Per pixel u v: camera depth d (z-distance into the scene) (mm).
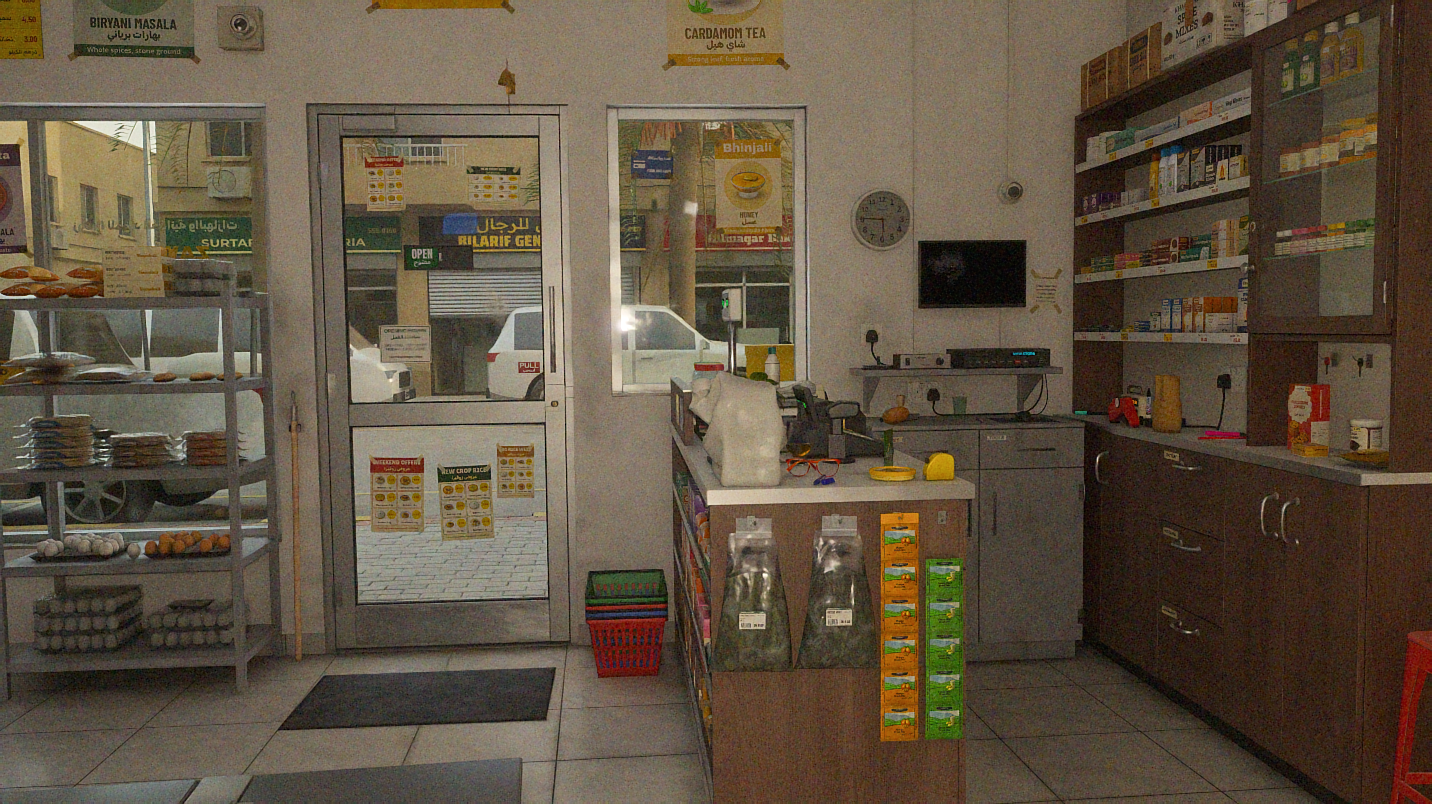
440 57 4292
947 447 4081
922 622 2589
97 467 3962
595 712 3685
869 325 4477
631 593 4410
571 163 4355
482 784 1150
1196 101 3927
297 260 4299
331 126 4307
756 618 2463
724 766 2575
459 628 4465
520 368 4439
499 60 4310
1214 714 3345
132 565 3888
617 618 4003
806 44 4396
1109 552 4048
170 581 4338
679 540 4252
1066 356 4556
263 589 4367
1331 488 2773
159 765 3280
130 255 3853
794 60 4397
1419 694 2570
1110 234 4499
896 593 2556
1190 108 3969
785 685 2574
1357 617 2684
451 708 3726
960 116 4461
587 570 4460
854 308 4477
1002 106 4471
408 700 3812
